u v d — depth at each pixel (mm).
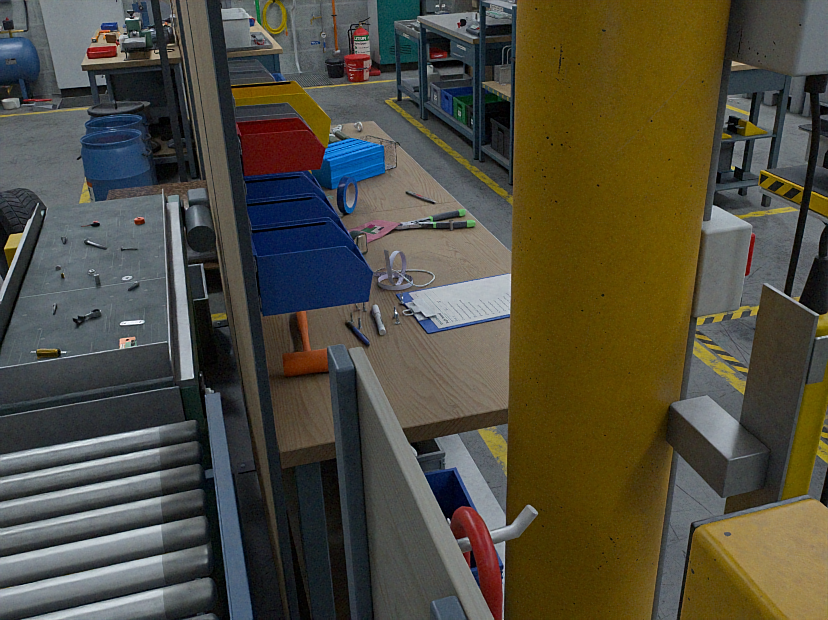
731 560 307
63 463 1619
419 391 1685
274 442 1504
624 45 872
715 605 317
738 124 4974
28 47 8468
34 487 1542
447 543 436
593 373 1053
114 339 2020
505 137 5789
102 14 8662
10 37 8497
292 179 1989
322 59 9773
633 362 1045
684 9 861
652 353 1047
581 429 1094
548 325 1056
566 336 1045
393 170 3069
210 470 1689
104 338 2027
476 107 6101
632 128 910
